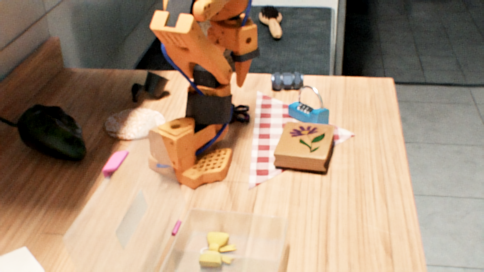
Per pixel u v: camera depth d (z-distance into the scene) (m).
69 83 1.131
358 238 0.736
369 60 3.539
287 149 0.863
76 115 1.022
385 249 0.718
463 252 2.106
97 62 1.423
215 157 0.865
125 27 1.608
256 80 1.126
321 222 0.764
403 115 2.960
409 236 0.737
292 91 1.083
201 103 0.842
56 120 0.892
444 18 4.119
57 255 0.721
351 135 0.945
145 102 1.058
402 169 0.862
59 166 0.888
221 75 0.826
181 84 1.118
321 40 1.684
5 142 0.950
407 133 2.811
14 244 0.739
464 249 2.119
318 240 0.734
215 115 0.856
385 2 4.434
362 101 1.045
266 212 0.784
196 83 0.859
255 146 0.922
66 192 0.831
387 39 3.814
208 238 0.719
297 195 0.814
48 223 0.773
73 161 0.898
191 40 0.747
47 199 0.818
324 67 1.532
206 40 0.778
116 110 1.035
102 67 1.456
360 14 4.222
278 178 0.849
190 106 0.855
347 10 4.300
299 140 0.883
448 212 2.299
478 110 2.988
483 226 2.224
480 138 2.759
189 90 0.863
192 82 0.839
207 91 0.855
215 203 0.802
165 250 0.724
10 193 0.832
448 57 3.553
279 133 0.955
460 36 3.832
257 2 2.076
